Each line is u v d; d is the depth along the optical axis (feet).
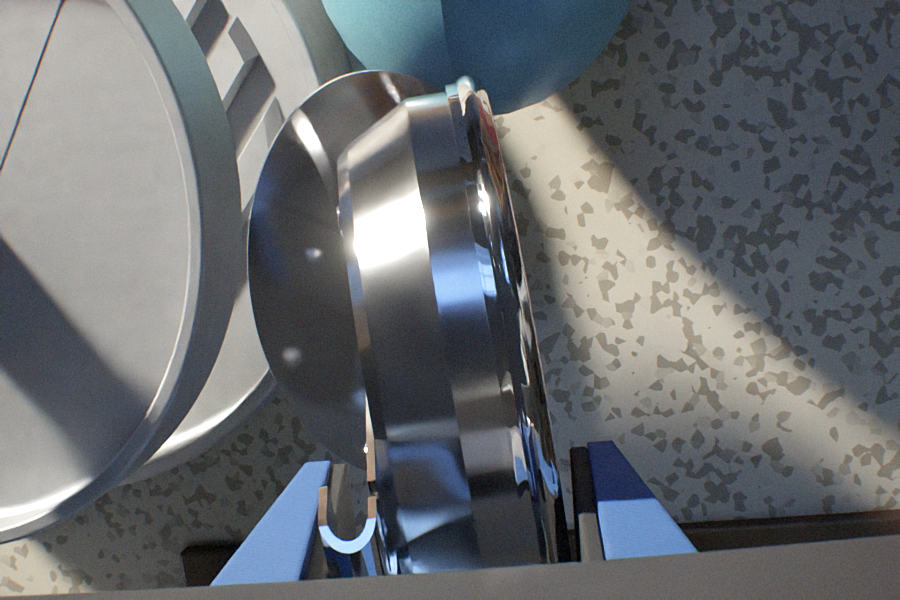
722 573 0.324
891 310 1.053
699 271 1.083
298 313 0.784
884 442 1.074
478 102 0.619
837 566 0.322
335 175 0.768
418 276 0.580
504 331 0.568
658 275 1.091
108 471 0.969
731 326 1.085
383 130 0.635
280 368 0.789
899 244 1.043
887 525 1.066
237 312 1.164
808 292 1.066
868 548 0.328
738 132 1.056
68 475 1.018
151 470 1.151
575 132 1.085
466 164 0.595
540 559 0.585
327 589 0.334
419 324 0.576
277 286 0.777
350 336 0.794
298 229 0.771
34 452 1.021
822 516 1.087
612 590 0.322
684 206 1.076
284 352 0.787
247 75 1.123
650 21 1.055
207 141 0.927
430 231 0.584
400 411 0.580
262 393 1.114
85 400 1.003
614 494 0.573
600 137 1.081
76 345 0.996
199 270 0.924
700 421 1.105
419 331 0.576
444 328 0.572
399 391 0.579
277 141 0.756
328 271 0.781
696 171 1.069
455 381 0.570
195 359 0.952
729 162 1.061
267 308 0.779
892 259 1.046
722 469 1.108
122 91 0.951
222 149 0.944
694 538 1.105
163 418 0.953
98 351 0.993
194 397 0.993
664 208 1.080
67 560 1.266
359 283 0.593
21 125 0.974
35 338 1.003
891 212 1.040
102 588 1.263
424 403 0.575
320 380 0.797
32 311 0.999
